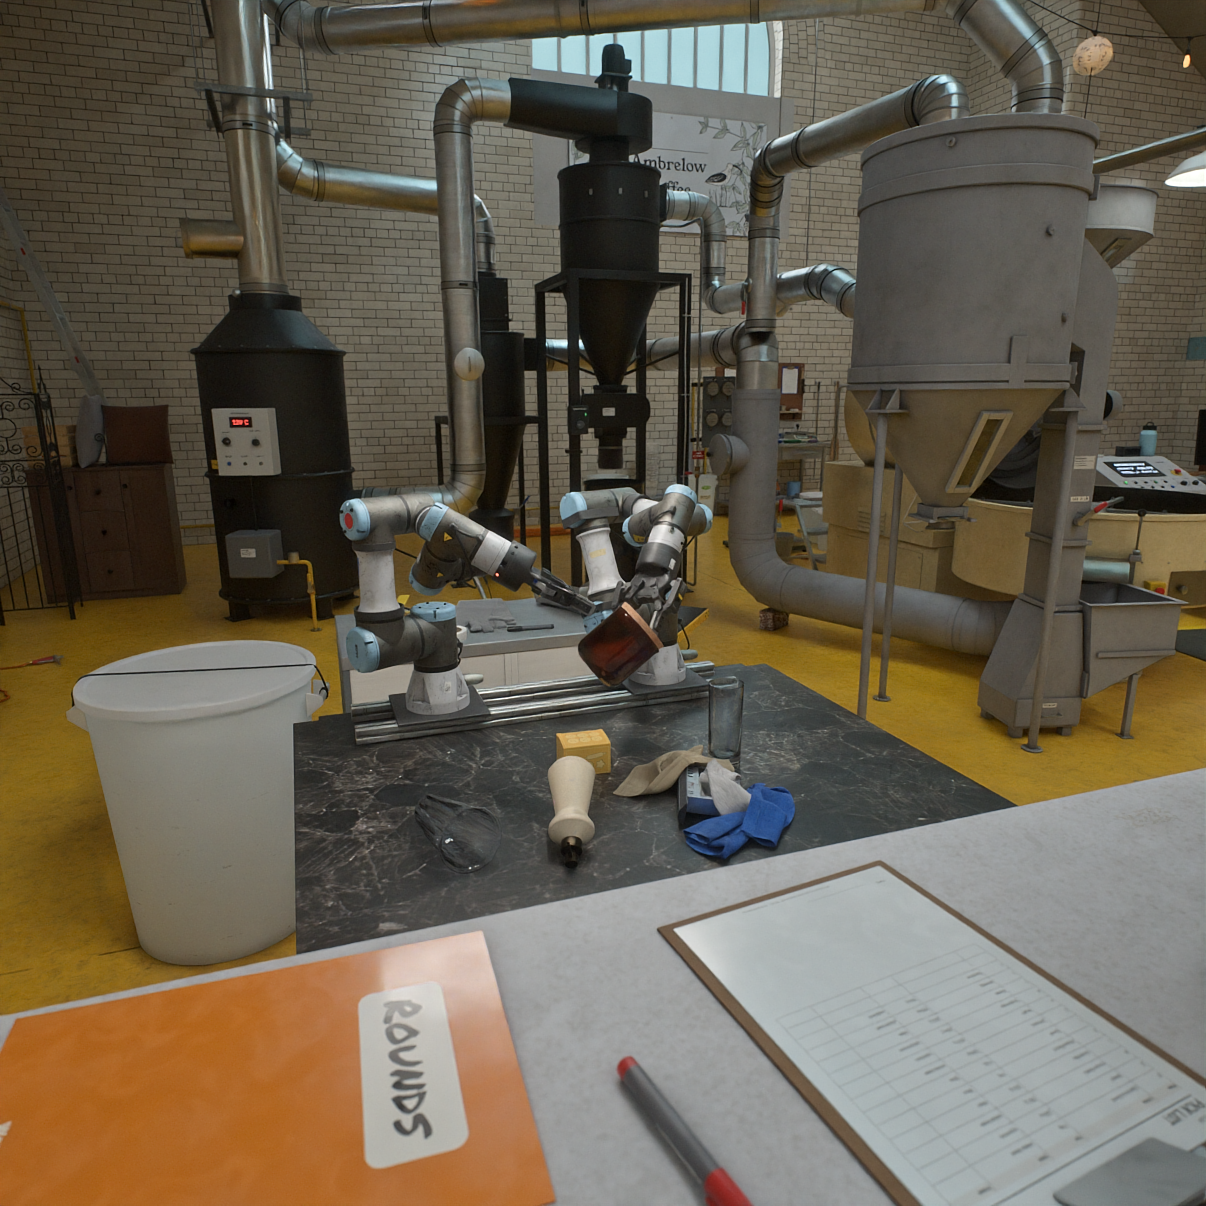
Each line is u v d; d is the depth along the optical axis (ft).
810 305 34.561
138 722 6.792
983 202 9.637
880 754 5.133
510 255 30.251
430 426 30.666
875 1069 1.725
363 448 30.074
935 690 14.348
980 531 14.623
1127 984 1.984
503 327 21.818
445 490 19.754
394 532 5.150
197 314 27.454
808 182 33.343
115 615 19.659
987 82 33.694
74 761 11.795
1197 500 15.419
